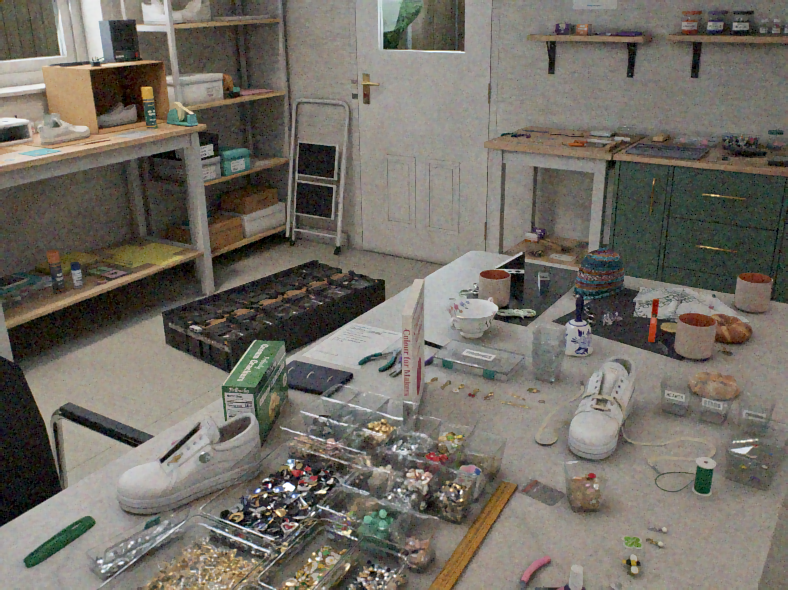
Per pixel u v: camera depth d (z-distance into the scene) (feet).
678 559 3.634
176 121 12.832
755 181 10.000
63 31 13.302
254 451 4.239
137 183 14.027
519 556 3.671
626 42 11.644
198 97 13.941
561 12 12.348
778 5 10.731
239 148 15.084
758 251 10.246
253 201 15.619
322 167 15.525
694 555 3.657
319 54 15.084
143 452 4.556
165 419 9.816
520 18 12.733
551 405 4.987
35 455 5.513
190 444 4.082
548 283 6.776
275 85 15.904
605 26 12.053
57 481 5.632
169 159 14.196
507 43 12.984
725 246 10.452
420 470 4.074
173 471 4.044
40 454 5.533
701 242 10.606
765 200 10.007
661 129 12.081
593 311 6.402
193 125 12.693
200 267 13.668
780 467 4.308
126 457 4.510
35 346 11.920
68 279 12.277
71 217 13.433
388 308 6.545
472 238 14.519
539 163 11.655
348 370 5.492
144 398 10.334
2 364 5.273
